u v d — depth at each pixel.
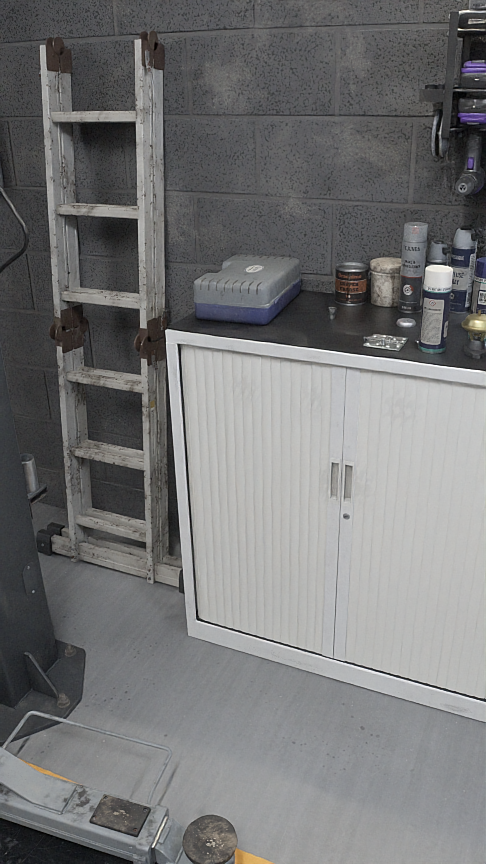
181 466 2.152
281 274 2.035
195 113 2.196
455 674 2.083
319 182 2.133
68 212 2.338
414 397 1.780
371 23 1.895
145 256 2.262
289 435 1.973
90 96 2.312
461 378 1.693
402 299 2.038
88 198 2.475
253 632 2.343
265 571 2.212
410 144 1.986
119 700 2.212
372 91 1.967
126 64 2.218
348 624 2.167
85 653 2.383
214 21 2.056
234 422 2.029
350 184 2.099
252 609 2.301
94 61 2.256
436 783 1.922
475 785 1.912
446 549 1.921
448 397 1.743
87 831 1.714
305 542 2.103
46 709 2.161
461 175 1.813
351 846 1.770
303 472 2.004
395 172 2.034
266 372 1.919
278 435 1.987
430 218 2.047
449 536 1.901
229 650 2.394
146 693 2.235
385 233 2.117
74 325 2.539
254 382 1.947
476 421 1.739
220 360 1.962
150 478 2.529
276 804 1.882
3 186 2.577
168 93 2.204
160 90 2.181
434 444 1.810
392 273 2.052
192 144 2.243
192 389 2.039
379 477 1.913
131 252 2.496
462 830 1.797
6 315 2.849
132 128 2.301
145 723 2.131
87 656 2.381
